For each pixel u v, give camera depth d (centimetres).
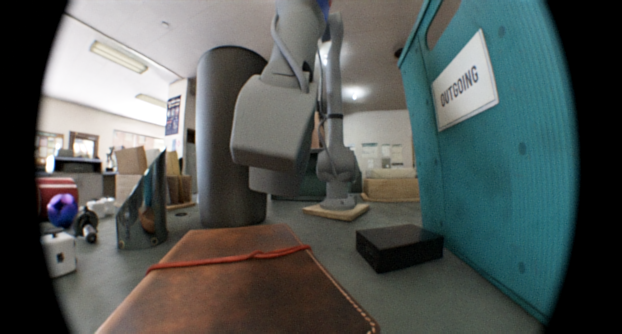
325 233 30.1
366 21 251.3
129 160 39.2
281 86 17.8
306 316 8.7
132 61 272.6
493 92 10.5
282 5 21.7
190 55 307.5
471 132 14.1
